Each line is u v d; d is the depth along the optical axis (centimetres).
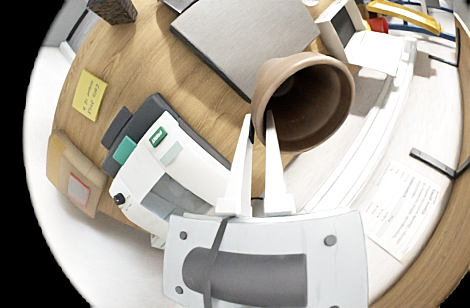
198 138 23.4
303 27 25.6
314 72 15.7
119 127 14.4
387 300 8.3
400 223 20.7
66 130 9.7
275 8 21.1
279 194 8.6
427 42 32.5
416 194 21.3
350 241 5.1
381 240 21.6
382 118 34.1
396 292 8.4
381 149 30.4
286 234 6.2
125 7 7.7
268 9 20.6
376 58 30.6
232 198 8.9
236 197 9.1
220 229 6.8
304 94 19.8
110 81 14.7
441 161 19.1
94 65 11.2
